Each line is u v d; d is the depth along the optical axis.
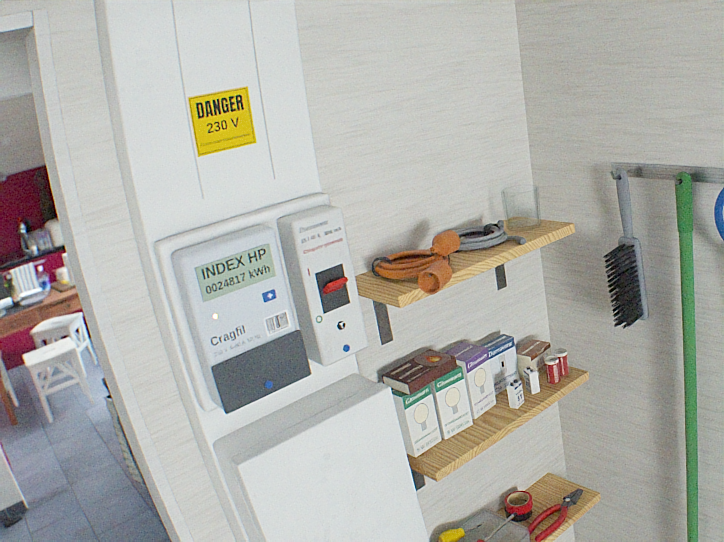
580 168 1.253
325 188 0.967
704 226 1.126
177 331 0.731
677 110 1.092
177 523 0.805
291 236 0.792
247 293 0.745
